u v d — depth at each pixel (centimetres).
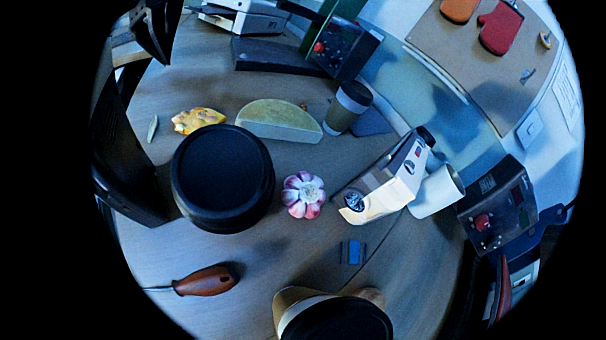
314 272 11.5
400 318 8.2
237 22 35.3
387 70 49.0
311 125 23.9
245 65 27.4
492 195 14.7
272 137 21.0
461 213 19.1
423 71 40.5
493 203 14.3
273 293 7.8
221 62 26.0
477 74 27.6
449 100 36.6
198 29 29.8
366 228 18.8
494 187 15.4
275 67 33.3
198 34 28.0
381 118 48.5
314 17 33.6
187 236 6.9
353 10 35.9
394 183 13.2
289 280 9.7
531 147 16.9
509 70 19.3
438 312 8.5
